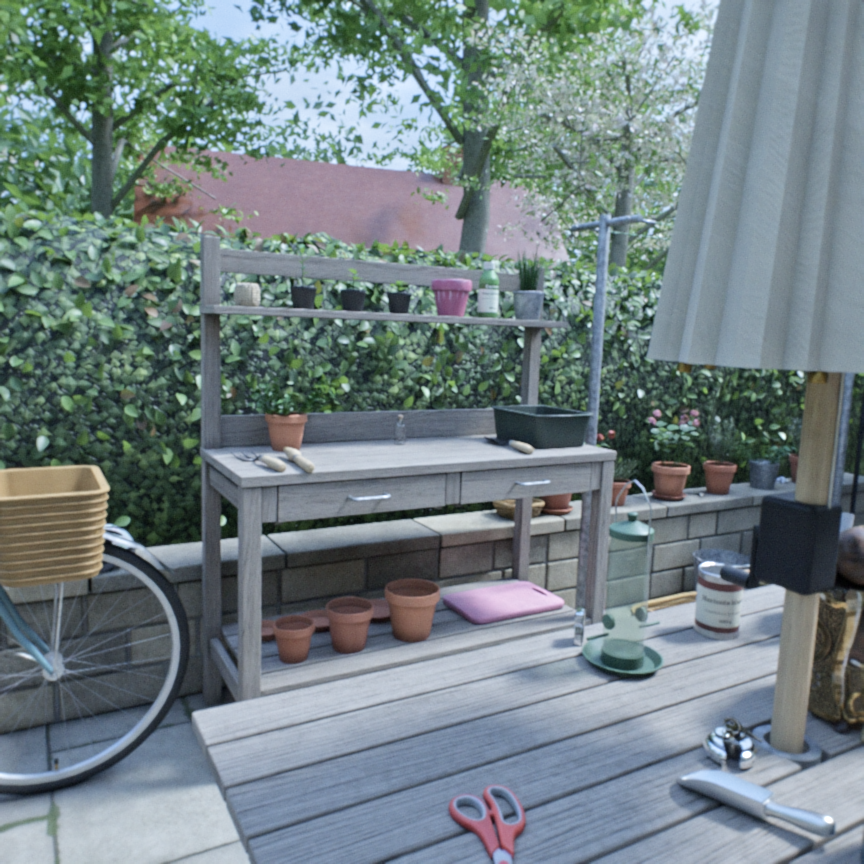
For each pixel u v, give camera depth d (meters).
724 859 0.709
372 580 2.720
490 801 0.768
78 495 1.706
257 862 0.685
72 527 1.715
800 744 0.903
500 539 2.997
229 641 2.290
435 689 1.029
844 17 0.691
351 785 0.804
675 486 3.528
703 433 4.318
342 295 2.358
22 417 2.572
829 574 0.875
